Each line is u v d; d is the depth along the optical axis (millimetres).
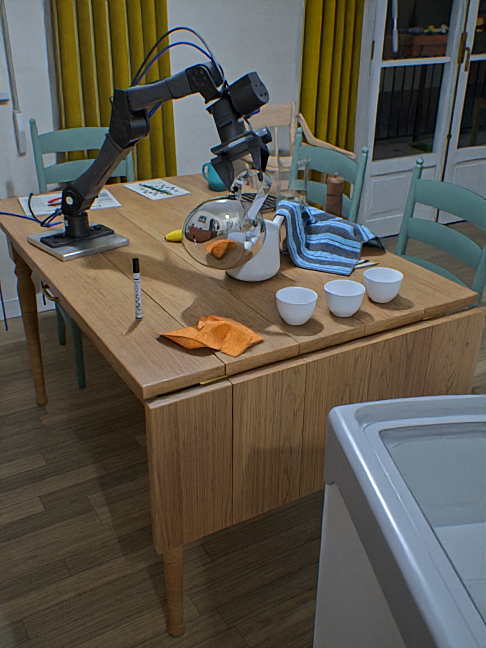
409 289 1652
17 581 1813
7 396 2596
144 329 1450
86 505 2070
